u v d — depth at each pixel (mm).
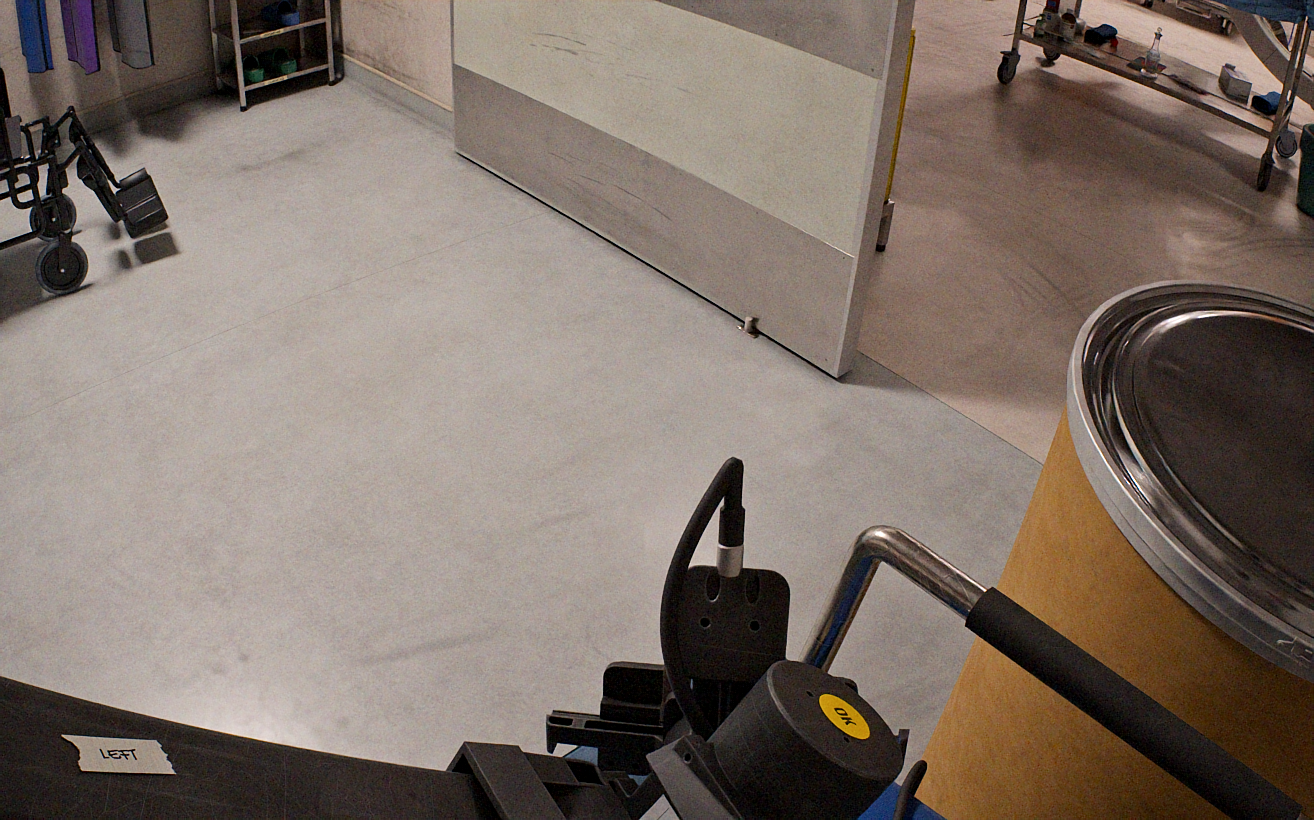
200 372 2262
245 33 3511
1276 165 3984
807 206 2208
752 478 2073
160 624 1653
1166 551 666
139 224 2585
